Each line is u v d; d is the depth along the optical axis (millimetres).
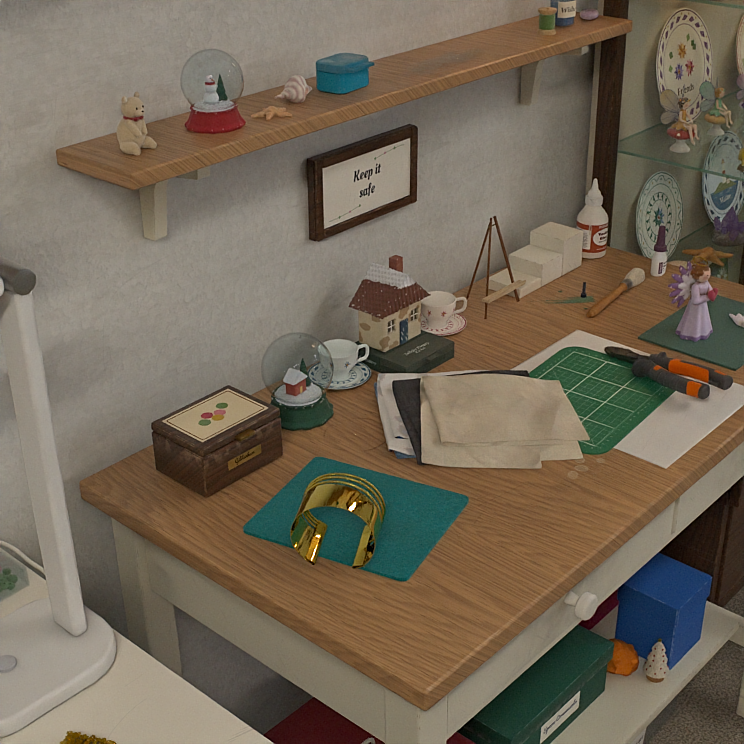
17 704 1006
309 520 1241
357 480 1208
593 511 1285
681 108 1925
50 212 1232
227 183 1407
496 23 1701
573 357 1600
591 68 1927
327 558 1216
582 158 1991
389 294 1544
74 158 1191
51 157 1212
